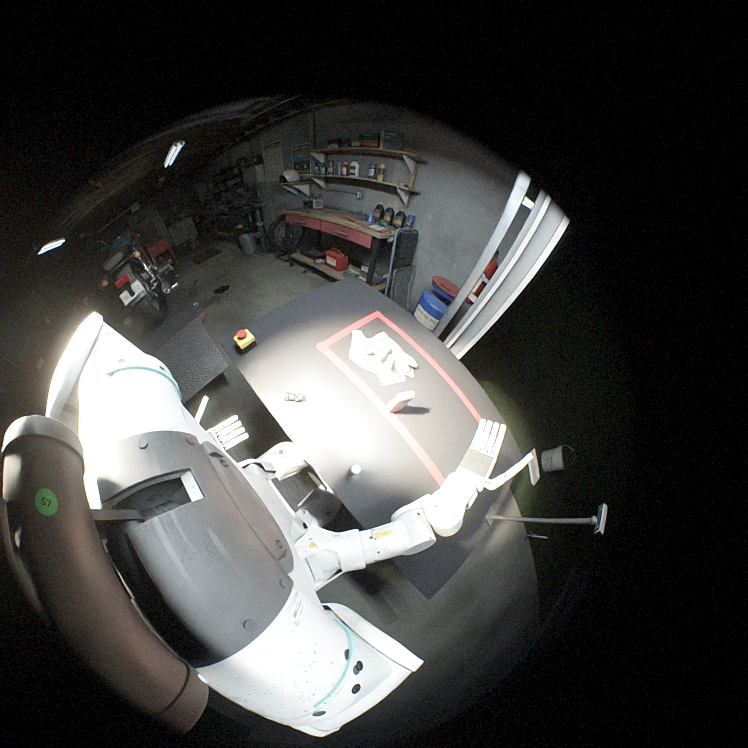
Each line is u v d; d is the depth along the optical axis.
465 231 0.555
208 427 1.421
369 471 0.568
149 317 0.956
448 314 0.787
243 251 2.262
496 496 0.502
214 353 1.240
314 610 0.077
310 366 0.679
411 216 0.757
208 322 1.782
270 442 1.372
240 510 0.099
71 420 0.090
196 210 2.718
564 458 0.759
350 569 0.302
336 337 0.716
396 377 0.642
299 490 0.640
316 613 0.075
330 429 0.610
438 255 0.957
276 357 0.696
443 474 0.551
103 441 0.058
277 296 1.841
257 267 2.108
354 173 0.595
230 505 0.094
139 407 0.080
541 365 1.107
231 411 1.451
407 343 0.706
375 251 1.055
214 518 0.075
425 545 0.285
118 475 0.053
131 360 0.091
